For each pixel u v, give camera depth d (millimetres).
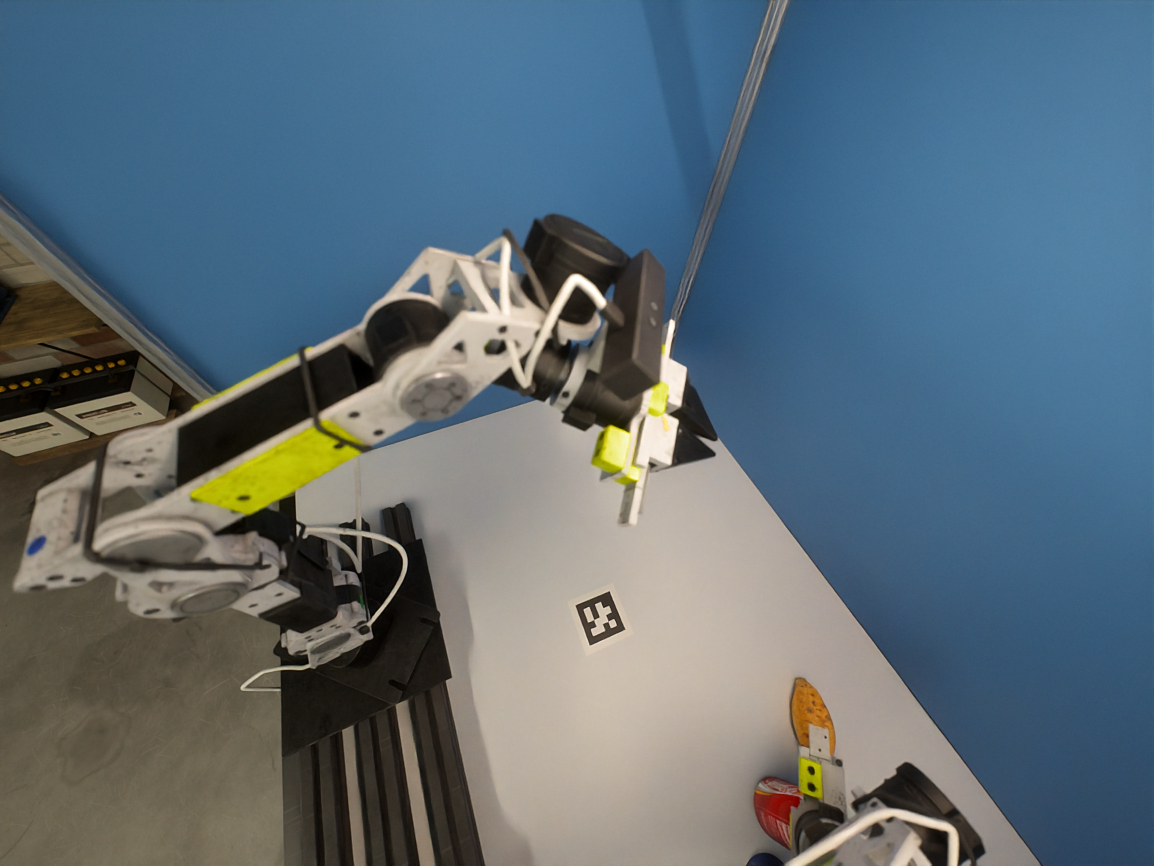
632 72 486
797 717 573
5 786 1068
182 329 500
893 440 530
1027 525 421
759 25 503
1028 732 481
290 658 559
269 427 226
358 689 542
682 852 504
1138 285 308
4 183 345
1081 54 299
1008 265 374
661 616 670
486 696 591
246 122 381
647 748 565
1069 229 332
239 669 1262
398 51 387
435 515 754
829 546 692
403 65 397
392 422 248
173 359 509
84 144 348
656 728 579
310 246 489
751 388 753
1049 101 321
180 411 1835
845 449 603
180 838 1033
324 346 250
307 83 378
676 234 720
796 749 573
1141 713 380
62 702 1184
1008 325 388
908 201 433
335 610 418
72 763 1105
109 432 1688
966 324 418
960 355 432
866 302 508
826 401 608
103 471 227
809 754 439
